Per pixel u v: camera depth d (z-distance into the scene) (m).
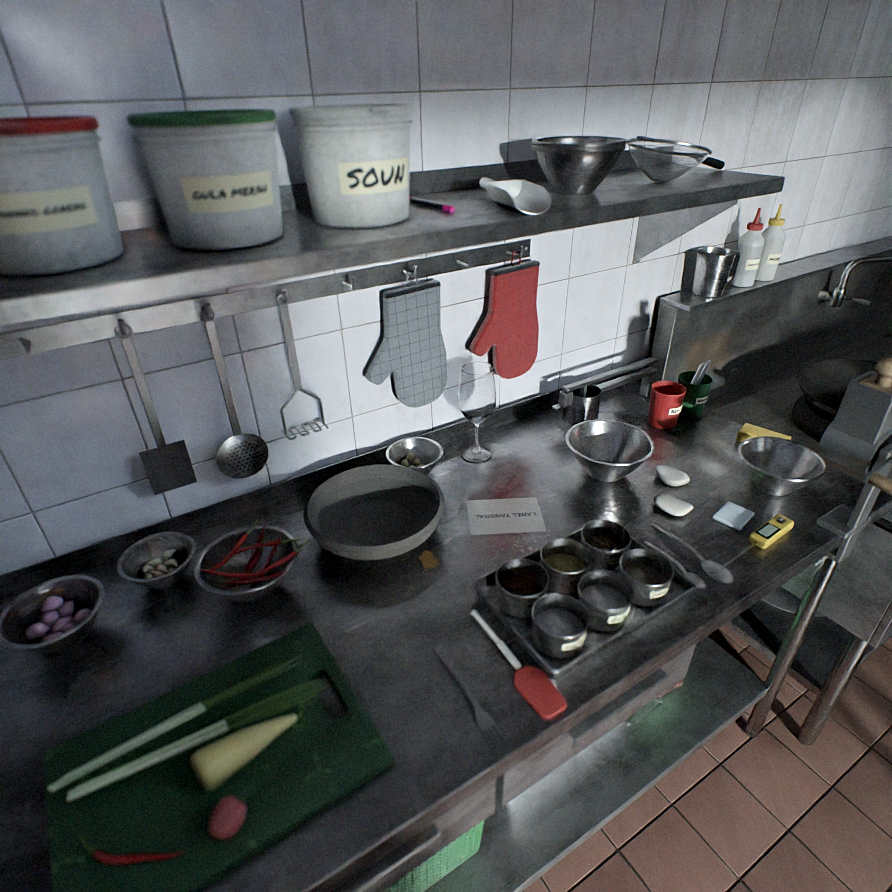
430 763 0.751
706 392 1.453
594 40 1.156
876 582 1.320
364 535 1.098
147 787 0.717
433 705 0.820
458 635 0.923
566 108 1.192
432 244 0.832
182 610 0.978
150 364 0.985
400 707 0.819
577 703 0.819
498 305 1.272
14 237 0.641
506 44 1.064
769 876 1.383
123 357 0.957
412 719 0.803
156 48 0.803
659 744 1.438
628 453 1.302
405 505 1.169
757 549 1.077
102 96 0.795
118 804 0.701
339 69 0.936
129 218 0.872
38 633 0.895
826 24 1.488
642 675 0.883
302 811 0.690
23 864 0.662
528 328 1.350
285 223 0.896
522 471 1.306
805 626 1.410
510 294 1.276
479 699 0.827
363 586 1.017
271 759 0.744
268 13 0.852
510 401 1.492
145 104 0.824
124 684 0.859
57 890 0.627
